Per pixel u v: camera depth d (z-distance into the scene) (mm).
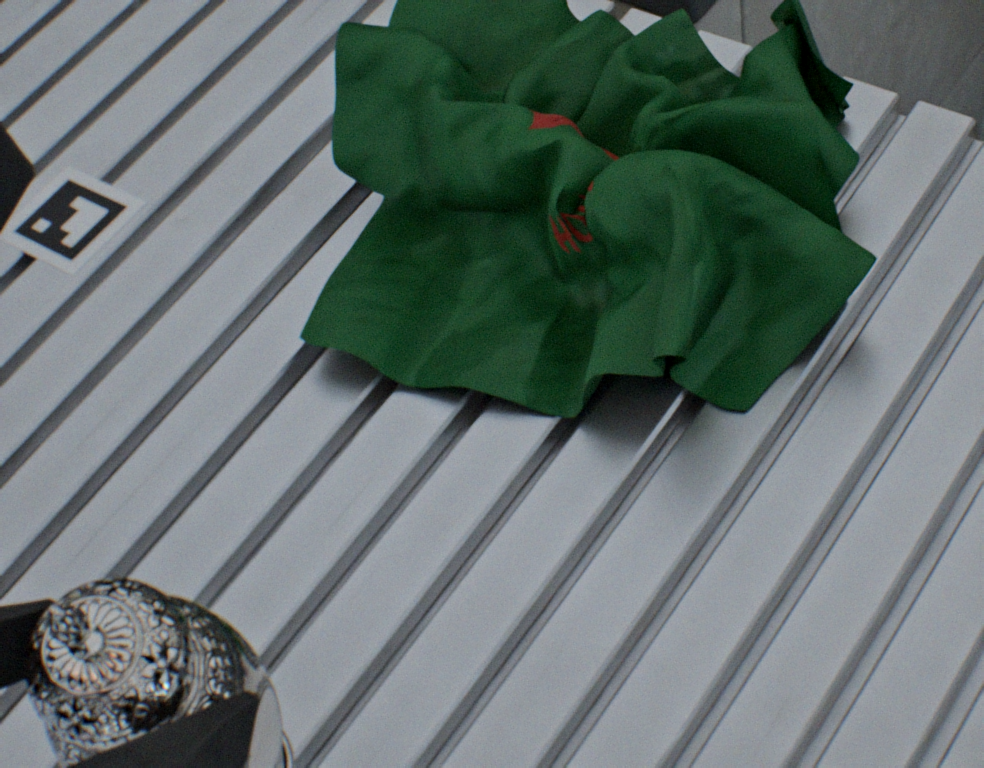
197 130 890
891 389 758
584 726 668
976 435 738
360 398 769
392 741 652
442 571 707
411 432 754
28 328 803
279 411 765
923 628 676
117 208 854
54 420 774
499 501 732
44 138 892
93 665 389
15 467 759
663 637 680
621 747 647
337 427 759
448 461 743
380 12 945
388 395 784
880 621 689
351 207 860
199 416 764
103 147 885
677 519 718
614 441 746
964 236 815
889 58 1298
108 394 775
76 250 836
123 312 808
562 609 691
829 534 723
